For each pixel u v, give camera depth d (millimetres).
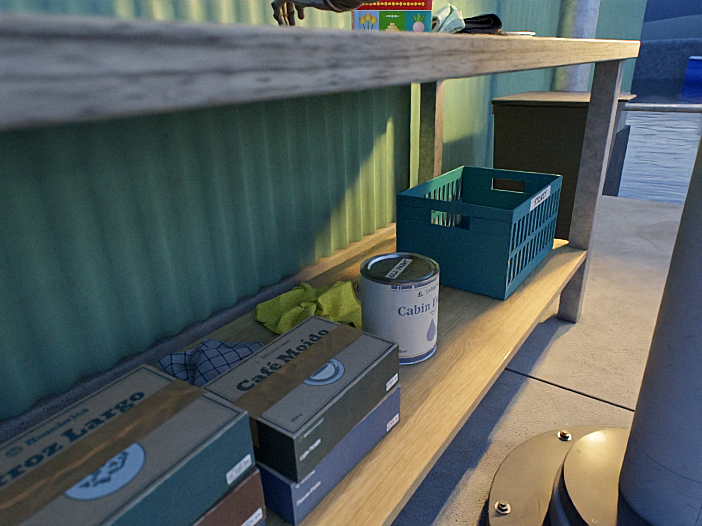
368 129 1466
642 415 703
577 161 1591
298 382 651
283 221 1253
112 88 211
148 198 923
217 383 655
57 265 827
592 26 1859
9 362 790
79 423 486
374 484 666
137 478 419
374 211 1583
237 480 501
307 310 1042
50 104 193
